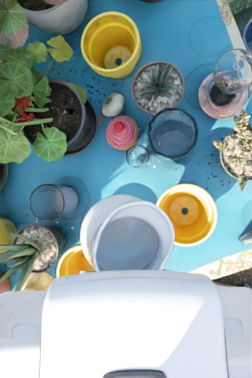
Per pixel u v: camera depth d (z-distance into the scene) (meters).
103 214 0.283
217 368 0.106
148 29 0.620
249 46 1.076
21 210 0.665
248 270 1.303
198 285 0.112
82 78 0.642
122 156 0.630
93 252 0.249
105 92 0.635
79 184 0.644
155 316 0.106
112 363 0.104
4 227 0.593
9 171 0.668
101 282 0.112
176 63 0.612
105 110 0.599
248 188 0.592
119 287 0.110
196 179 0.608
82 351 0.105
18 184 0.665
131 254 0.343
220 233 0.601
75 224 0.646
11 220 0.669
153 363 0.105
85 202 0.642
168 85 0.515
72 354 0.105
